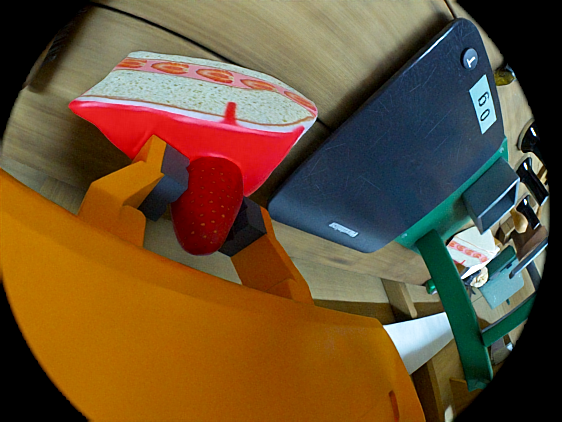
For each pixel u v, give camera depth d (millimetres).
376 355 79
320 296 343
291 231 242
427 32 104
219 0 86
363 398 53
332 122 156
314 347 51
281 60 119
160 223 246
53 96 94
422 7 90
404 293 460
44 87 87
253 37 106
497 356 481
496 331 158
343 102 145
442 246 260
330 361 53
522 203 321
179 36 101
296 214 194
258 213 93
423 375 340
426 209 227
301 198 181
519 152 209
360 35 109
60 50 75
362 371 62
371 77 132
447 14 90
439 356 500
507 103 146
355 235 236
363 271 362
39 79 81
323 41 112
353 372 58
